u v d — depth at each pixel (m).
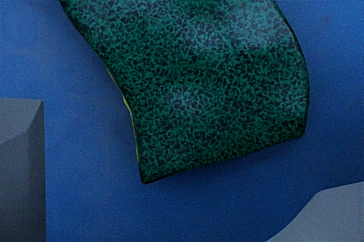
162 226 0.392
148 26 0.347
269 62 0.353
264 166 0.389
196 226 0.393
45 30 0.373
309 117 0.385
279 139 0.359
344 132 0.388
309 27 0.378
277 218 0.394
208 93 0.355
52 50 0.374
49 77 0.377
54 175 0.385
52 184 0.386
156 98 0.354
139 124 0.356
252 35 0.350
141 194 0.389
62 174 0.385
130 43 0.349
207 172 0.388
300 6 0.376
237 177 0.389
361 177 0.392
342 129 0.387
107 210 0.389
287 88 0.355
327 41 0.379
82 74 0.377
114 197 0.388
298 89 0.356
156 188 0.388
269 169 0.389
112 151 0.384
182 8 0.348
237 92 0.355
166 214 0.391
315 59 0.381
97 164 0.385
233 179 0.389
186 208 0.391
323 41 0.379
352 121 0.387
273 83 0.355
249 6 0.350
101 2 0.345
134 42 0.349
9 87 0.377
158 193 0.389
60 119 0.380
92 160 0.384
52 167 0.384
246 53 0.352
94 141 0.383
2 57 0.374
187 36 0.350
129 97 0.353
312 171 0.390
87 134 0.382
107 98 0.379
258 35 0.350
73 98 0.379
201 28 0.350
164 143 0.357
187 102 0.356
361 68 0.382
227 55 0.352
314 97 0.384
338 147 0.389
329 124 0.387
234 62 0.352
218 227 0.393
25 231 0.222
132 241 0.393
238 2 0.349
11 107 0.226
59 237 0.390
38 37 0.373
